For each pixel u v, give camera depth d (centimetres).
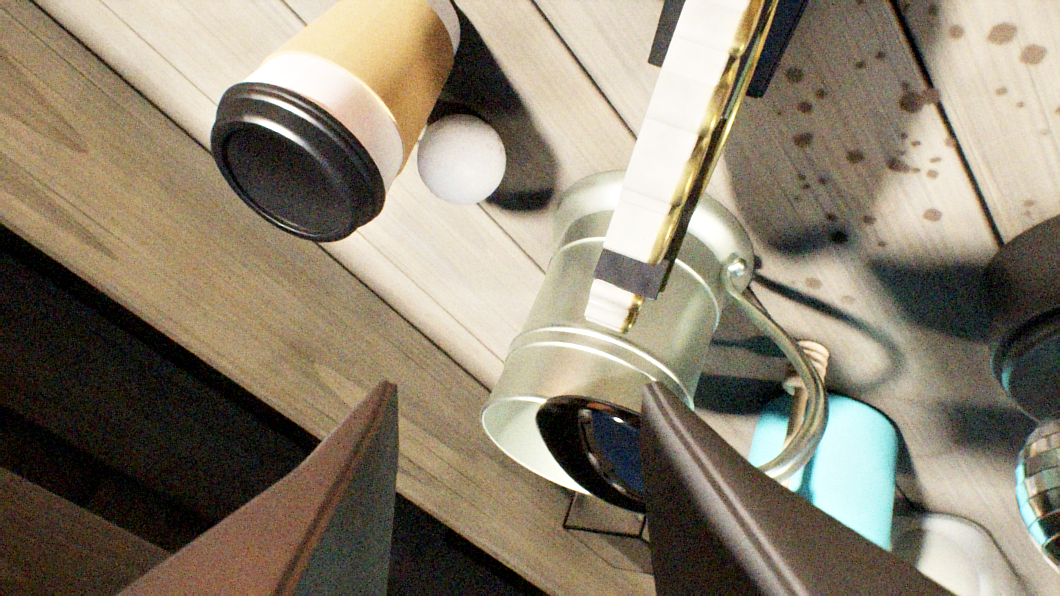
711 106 11.8
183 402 51.2
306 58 23.8
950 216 28.1
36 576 35.8
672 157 12.4
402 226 43.9
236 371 44.4
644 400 10.6
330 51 24.0
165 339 53.8
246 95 22.7
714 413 47.8
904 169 27.1
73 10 39.0
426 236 43.8
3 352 44.2
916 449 42.1
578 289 30.4
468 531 55.1
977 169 26.0
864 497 36.8
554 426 25.5
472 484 56.1
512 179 36.4
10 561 35.1
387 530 9.7
